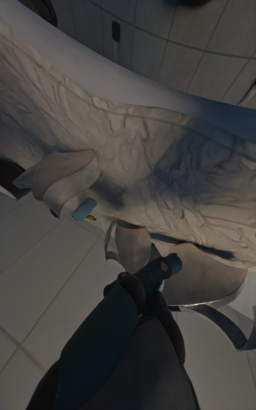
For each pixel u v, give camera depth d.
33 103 0.180
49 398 0.055
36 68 0.145
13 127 0.247
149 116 0.116
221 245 0.189
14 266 0.437
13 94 0.188
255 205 0.128
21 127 0.234
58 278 0.432
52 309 0.392
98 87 0.124
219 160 0.114
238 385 0.400
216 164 0.117
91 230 0.551
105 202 0.279
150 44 0.711
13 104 0.202
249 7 0.573
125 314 0.070
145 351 0.063
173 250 0.220
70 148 0.206
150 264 0.104
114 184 0.215
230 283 0.166
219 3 0.589
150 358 0.062
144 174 0.166
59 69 0.133
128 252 0.234
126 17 0.710
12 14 0.131
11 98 0.195
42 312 0.387
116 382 0.056
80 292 0.420
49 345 0.360
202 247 0.215
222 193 0.133
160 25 0.669
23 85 0.168
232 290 0.161
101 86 0.122
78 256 0.479
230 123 0.098
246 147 0.101
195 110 0.102
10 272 0.428
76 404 0.052
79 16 0.801
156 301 0.091
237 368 0.414
